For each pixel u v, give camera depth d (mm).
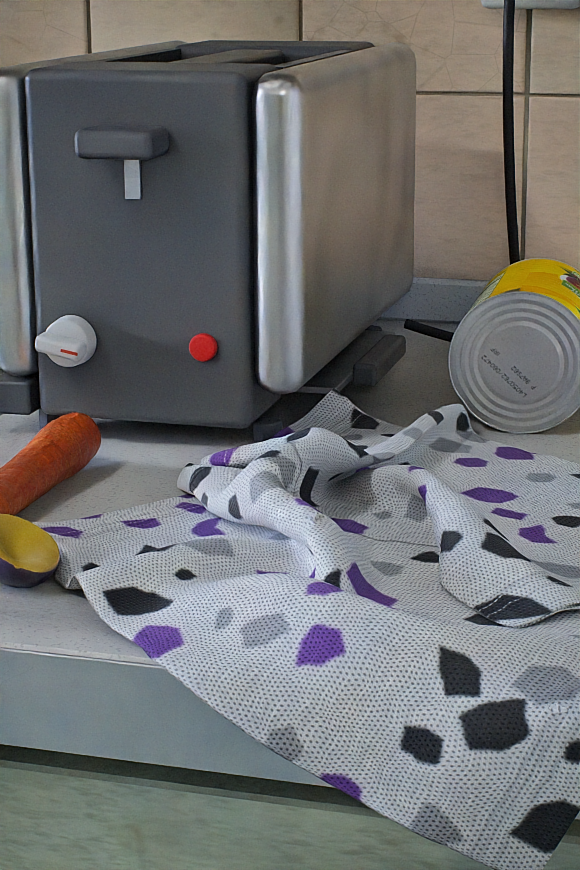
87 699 620
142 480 818
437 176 1137
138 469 836
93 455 829
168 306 848
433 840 582
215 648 611
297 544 706
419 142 1134
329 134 859
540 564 686
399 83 1007
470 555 669
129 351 861
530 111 1108
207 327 846
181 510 767
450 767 576
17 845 670
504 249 1137
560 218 1121
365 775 586
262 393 872
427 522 743
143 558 671
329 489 790
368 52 964
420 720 579
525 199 1126
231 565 688
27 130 847
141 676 611
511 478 810
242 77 810
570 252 1125
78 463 810
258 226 827
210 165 823
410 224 1066
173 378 858
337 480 798
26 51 1194
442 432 865
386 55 986
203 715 608
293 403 955
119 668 613
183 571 672
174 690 609
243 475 721
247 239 831
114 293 855
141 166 833
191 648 612
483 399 893
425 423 839
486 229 1137
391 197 1008
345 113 888
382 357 952
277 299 832
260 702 593
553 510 761
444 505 706
